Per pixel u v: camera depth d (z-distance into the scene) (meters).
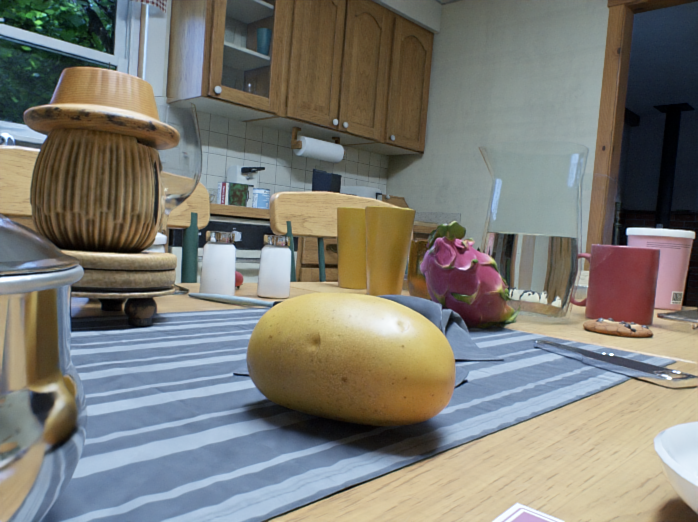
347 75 2.981
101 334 0.405
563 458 0.235
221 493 0.180
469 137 3.340
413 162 3.629
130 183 0.432
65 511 0.162
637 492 0.206
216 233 0.655
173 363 0.338
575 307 0.874
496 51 3.224
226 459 0.206
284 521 0.167
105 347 0.366
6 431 0.115
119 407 0.253
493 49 3.238
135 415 0.244
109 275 0.415
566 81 2.936
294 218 1.007
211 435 0.228
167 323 0.469
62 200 0.417
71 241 0.427
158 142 0.462
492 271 0.559
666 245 0.937
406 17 3.296
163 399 0.269
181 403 0.264
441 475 0.208
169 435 0.225
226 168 2.881
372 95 3.135
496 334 0.544
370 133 3.148
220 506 0.171
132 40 2.541
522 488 0.202
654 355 0.507
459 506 0.185
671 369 0.408
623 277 0.700
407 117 3.367
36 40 2.273
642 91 5.873
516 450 0.240
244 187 2.333
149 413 0.248
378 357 0.224
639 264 0.696
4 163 0.690
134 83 0.443
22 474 0.117
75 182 0.416
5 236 0.125
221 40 2.427
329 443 0.229
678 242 0.934
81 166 0.417
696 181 6.490
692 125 6.528
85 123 0.409
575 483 0.210
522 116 3.105
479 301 0.550
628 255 0.698
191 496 0.176
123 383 0.290
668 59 4.872
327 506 0.178
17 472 0.116
